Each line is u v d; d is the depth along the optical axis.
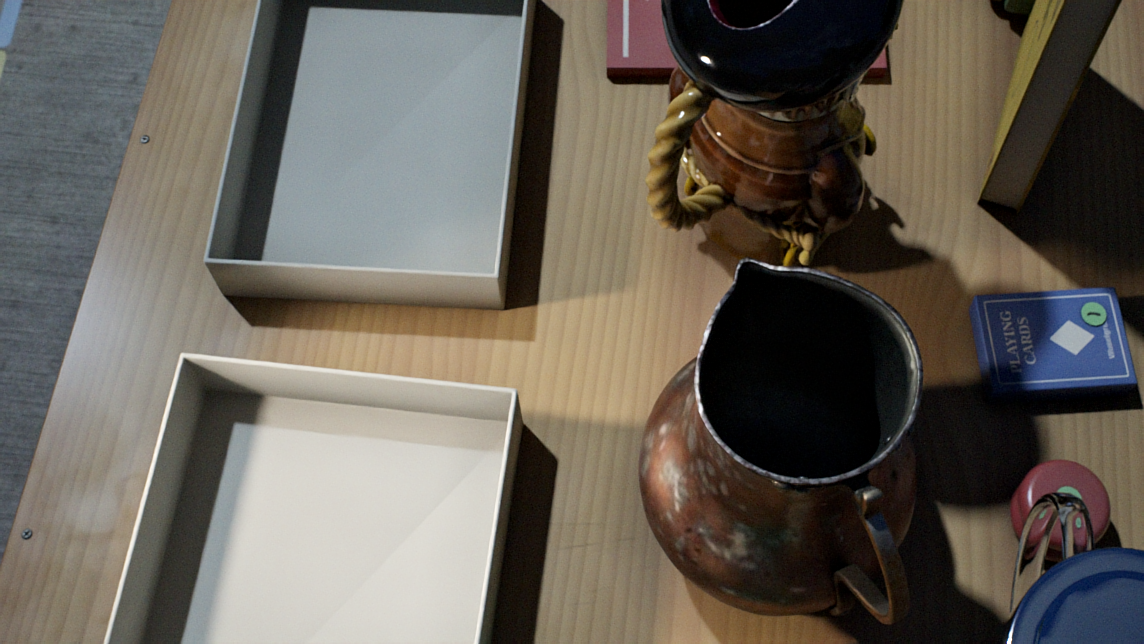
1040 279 0.908
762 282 0.703
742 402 0.849
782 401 0.848
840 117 0.792
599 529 0.841
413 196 0.940
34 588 0.832
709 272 0.914
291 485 0.854
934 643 0.808
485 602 0.772
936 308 0.900
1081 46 0.774
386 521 0.843
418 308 0.907
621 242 0.925
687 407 0.755
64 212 1.804
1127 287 0.904
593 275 0.915
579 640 0.813
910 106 0.967
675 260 0.919
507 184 0.892
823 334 0.739
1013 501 0.832
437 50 0.991
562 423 0.871
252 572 0.831
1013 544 0.832
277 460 0.861
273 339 0.899
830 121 0.783
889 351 0.691
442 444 0.863
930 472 0.853
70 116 1.868
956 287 0.906
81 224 1.796
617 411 0.874
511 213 0.916
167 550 0.837
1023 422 0.865
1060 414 0.867
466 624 0.815
